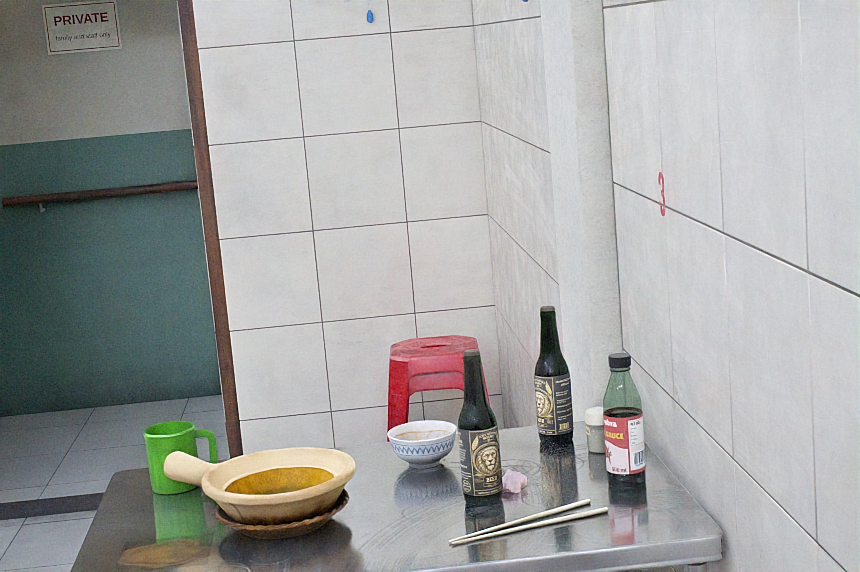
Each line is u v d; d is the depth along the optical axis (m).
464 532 1.907
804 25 1.369
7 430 5.550
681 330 1.993
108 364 5.775
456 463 2.219
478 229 4.401
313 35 4.252
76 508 4.493
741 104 1.601
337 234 4.367
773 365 1.575
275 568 1.834
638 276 2.248
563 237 2.598
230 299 4.376
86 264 5.694
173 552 1.926
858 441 1.331
